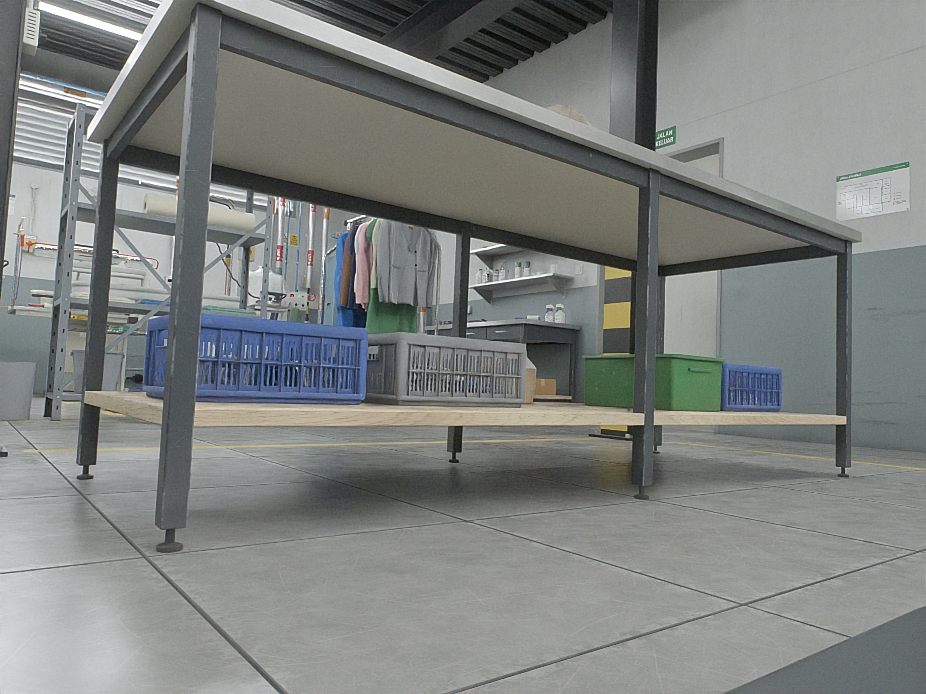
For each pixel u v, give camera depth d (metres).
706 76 5.180
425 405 1.602
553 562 1.064
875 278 4.121
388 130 1.589
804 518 1.552
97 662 0.632
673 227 2.399
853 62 4.318
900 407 3.962
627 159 1.719
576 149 1.613
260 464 2.111
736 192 1.982
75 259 6.538
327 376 1.470
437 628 0.755
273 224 8.441
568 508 1.556
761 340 4.672
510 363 1.768
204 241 1.068
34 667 0.616
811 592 0.958
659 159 1.760
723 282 4.937
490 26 6.285
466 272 2.423
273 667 0.636
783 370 4.534
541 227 2.481
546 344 6.271
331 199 2.114
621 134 4.072
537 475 2.124
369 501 1.539
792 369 4.486
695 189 1.908
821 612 0.870
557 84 6.499
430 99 1.355
